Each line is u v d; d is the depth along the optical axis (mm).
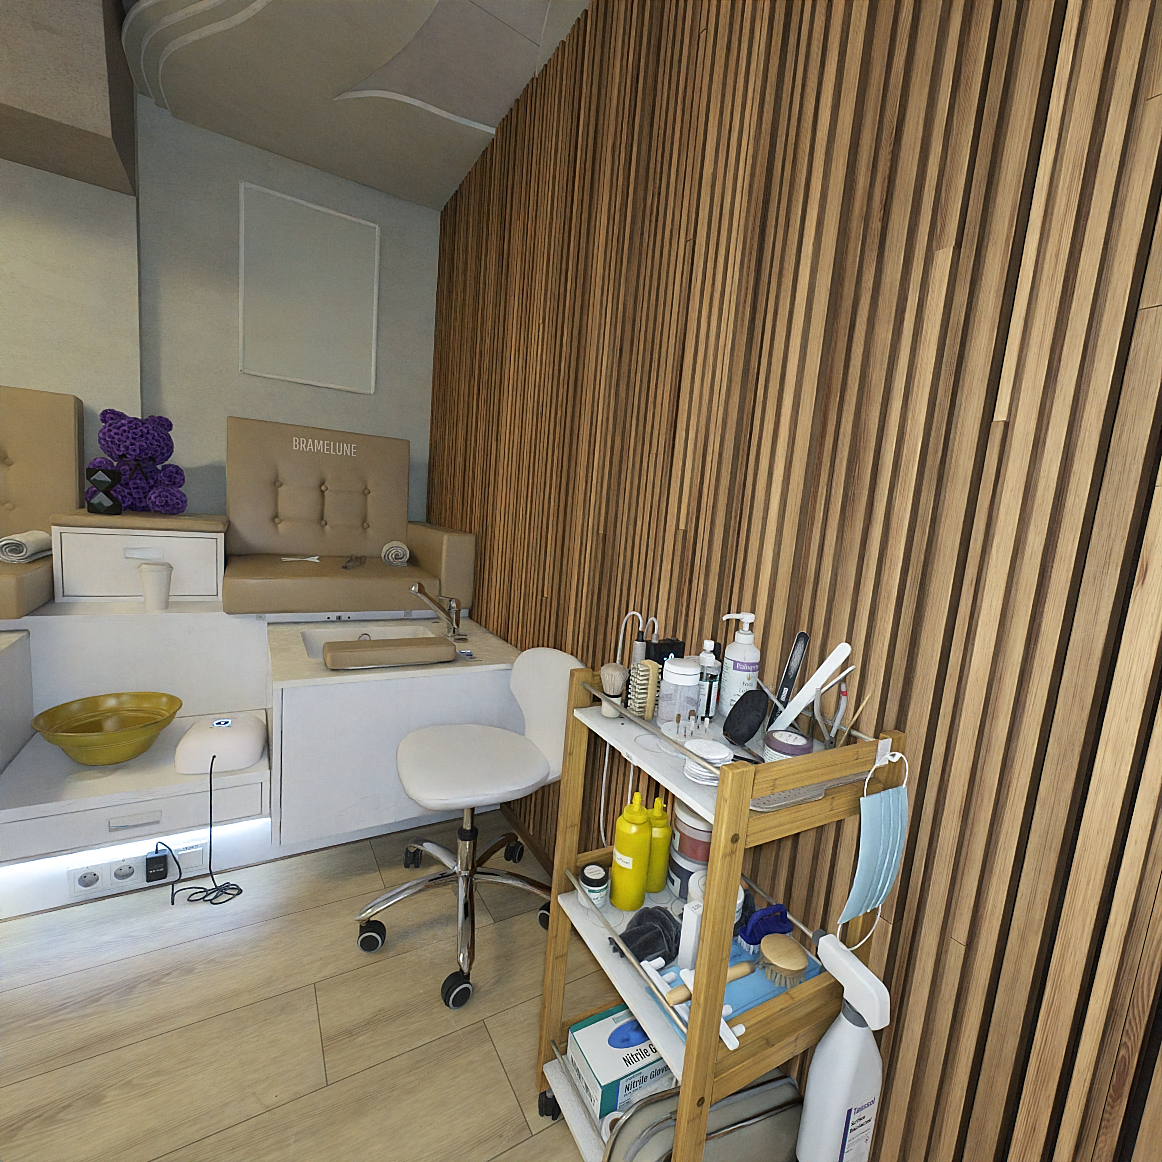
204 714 1876
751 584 1007
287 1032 1124
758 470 1009
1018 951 657
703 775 673
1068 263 623
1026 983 650
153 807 1430
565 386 1607
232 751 1533
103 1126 937
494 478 2085
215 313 2310
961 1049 710
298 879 1561
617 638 1388
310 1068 1059
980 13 699
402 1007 1200
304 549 2429
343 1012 1177
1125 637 579
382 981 1260
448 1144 954
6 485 1937
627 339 1350
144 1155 902
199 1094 998
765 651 995
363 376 2625
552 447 1685
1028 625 654
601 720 852
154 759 1562
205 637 1846
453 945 1378
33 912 1362
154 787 1424
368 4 1571
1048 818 632
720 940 613
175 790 1449
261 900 1472
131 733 1469
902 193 776
